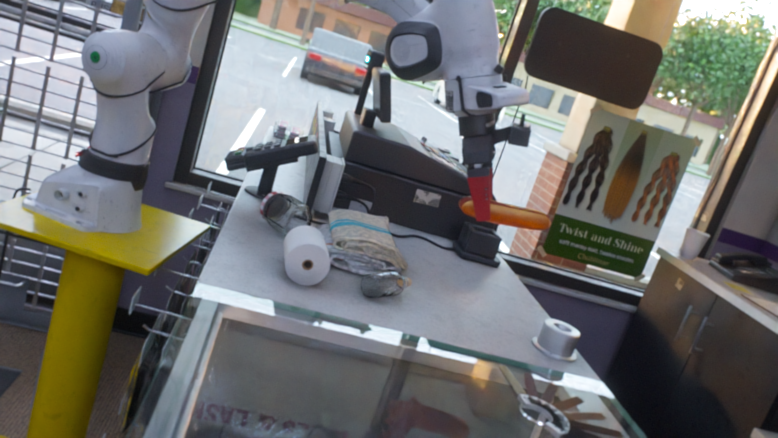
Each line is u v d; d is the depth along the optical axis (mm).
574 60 2416
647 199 2660
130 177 1290
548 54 2400
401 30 985
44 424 1398
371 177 1490
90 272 1318
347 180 1382
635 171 2622
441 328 1005
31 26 2233
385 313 992
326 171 1349
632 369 2566
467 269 1356
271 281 972
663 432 2297
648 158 2613
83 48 1170
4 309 2293
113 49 1154
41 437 1405
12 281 2268
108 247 1228
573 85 2441
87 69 1172
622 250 2710
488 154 955
